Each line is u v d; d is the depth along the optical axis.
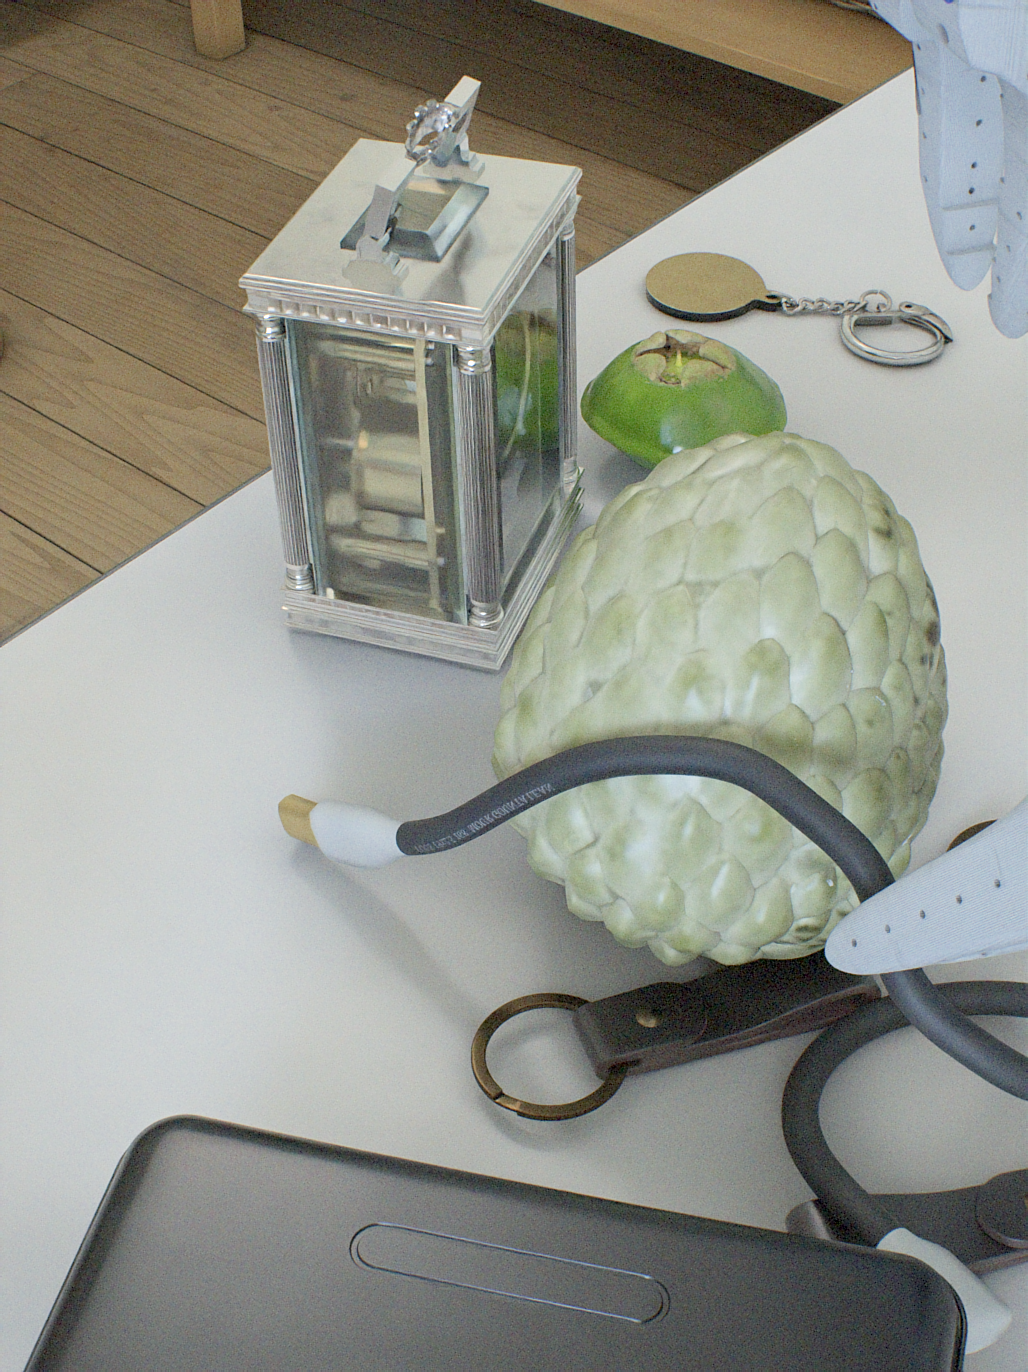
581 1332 0.320
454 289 0.446
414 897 0.456
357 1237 0.335
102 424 1.887
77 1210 0.397
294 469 0.489
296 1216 0.338
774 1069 0.417
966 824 0.466
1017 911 0.312
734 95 2.340
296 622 0.522
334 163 2.246
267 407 0.478
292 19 2.542
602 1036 0.414
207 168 2.250
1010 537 0.542
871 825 0.394
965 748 0.484
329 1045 0.426
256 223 2.153
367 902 0.455
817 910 0.396
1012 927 0.313
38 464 1.845
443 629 0.506
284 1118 0.413
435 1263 0.330
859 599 0.385
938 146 0.415
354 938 0.448
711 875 0.390
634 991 0.423
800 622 0.380
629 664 0.390
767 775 0.368
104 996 0.438
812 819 0.364
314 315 0.455
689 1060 0.418
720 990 0.426
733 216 0.672
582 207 2.152
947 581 0.530
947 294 0.633
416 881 0.459
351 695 0.506
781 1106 0.410
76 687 0.511
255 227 2.147
